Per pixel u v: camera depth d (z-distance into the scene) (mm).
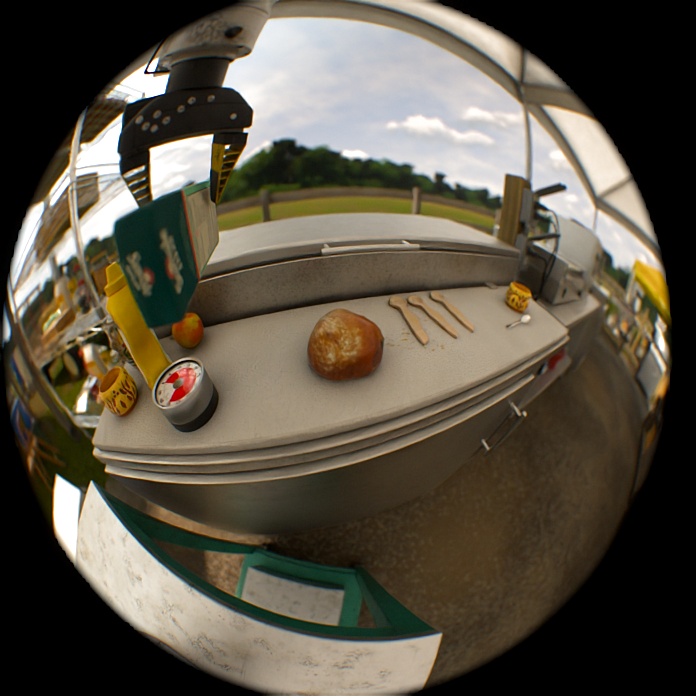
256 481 213
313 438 218
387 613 106
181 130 76
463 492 801
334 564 610
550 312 486
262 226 559
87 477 534
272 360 292
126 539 71
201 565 498
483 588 352
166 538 191
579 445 704
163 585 53
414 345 308
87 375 1345
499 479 796
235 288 356
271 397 243
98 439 152
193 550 550
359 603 364
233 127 112
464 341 311
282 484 231
